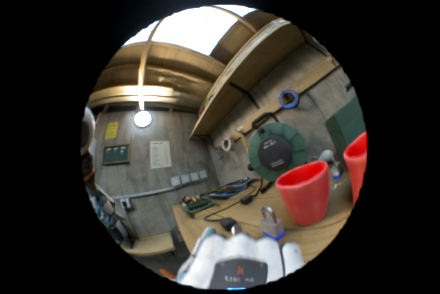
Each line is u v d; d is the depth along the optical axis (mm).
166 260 278
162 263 224
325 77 183
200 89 1089
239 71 412
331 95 196
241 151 736
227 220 185
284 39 183
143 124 723
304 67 260
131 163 558
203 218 273
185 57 612
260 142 365
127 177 489
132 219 353
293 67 313
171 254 355
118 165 463
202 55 596
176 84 892
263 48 270
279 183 153
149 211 489
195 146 1056
